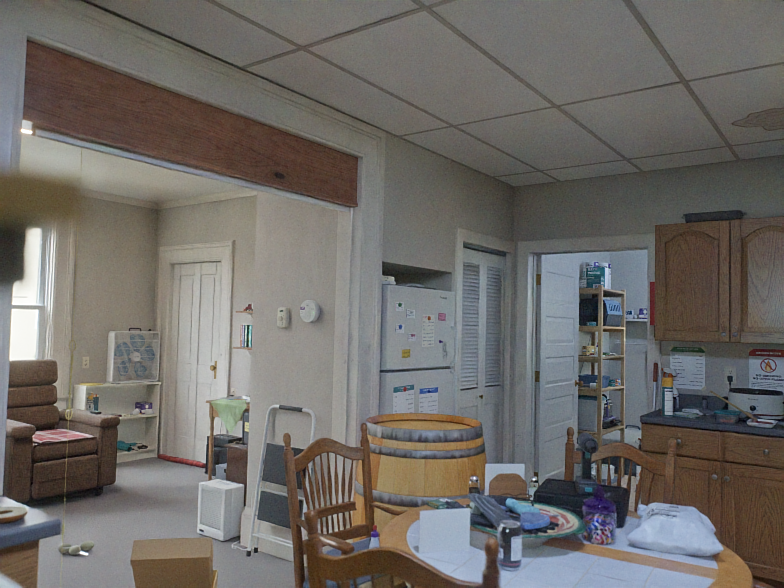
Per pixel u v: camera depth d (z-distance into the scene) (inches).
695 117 134.56
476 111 134.10
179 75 103.83
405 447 116.21
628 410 273.14
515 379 200.46
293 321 156.83
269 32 99.83
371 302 143.75
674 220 175.36
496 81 117.67
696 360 170.16
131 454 256.89
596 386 231.56
